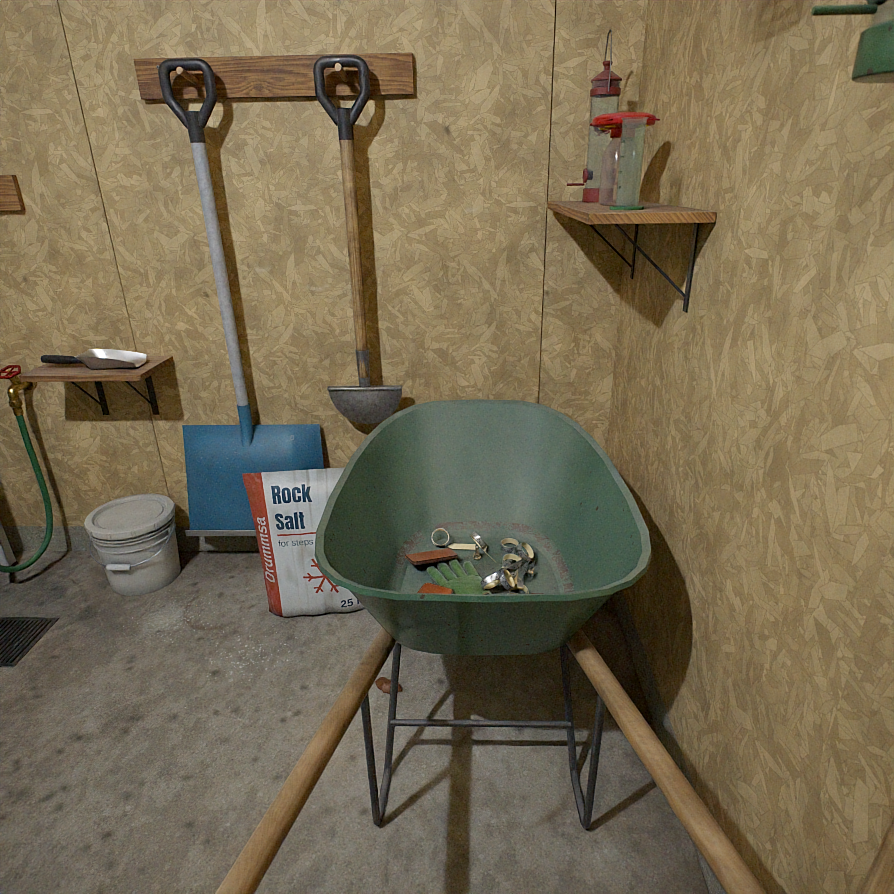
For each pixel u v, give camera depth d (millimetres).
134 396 1923
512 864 1153
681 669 1256
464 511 1547
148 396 1922
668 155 1329
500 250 1719
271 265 1752
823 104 746
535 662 1633
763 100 898
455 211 1682
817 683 762
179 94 1567
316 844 1193
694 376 1178
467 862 1158
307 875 1140
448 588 1262
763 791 904
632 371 1631
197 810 1262
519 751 1380
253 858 622
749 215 944
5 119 1620
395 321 1807
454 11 1499
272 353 1856
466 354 1841
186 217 1706
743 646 969
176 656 1673
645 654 1516
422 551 1447
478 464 1585
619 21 1498
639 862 1153
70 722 1473
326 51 1539
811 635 775
